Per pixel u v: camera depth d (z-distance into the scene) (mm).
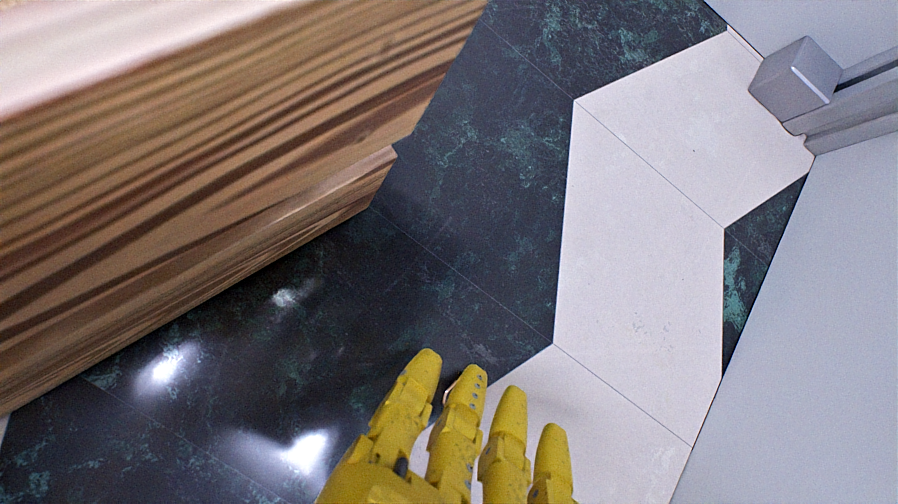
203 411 219
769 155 353
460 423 153
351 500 83
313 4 54
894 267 259
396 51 80
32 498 196
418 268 260
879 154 317
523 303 275
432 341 256
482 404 169
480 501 250
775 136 358
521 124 293
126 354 213
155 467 210
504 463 148
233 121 69
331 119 92
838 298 275
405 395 147
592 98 313
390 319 251
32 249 69
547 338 276
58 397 204
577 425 273
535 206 287
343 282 247
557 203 292
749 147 348
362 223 254
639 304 299
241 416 223
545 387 271
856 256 283
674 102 333
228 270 179
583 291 288
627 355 290
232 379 224
